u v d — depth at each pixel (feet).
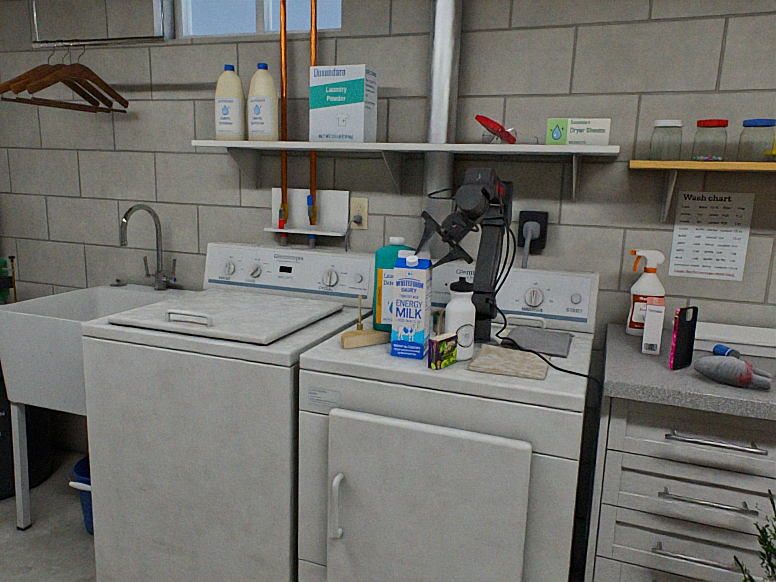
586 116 6.263
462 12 6.513
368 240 7.341
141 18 7.910
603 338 6.583
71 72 7.044
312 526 5.254
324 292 6.925
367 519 4.916
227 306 6.275
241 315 5.908
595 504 4.984
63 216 8.954
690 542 4.801
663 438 4.735
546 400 4.349
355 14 6.921
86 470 7.788
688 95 5.919
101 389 5.838
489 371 4.677
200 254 8.231
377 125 7.054
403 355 4.996
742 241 5.971
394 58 6.851
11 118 8.968
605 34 6.077
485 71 6.533
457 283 4.879
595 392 6.712
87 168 8.645
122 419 5.811
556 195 6.497
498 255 5.506
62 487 8.627
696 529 4.743
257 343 5.211
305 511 5.253
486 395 4.500
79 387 6.761
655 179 6.142
